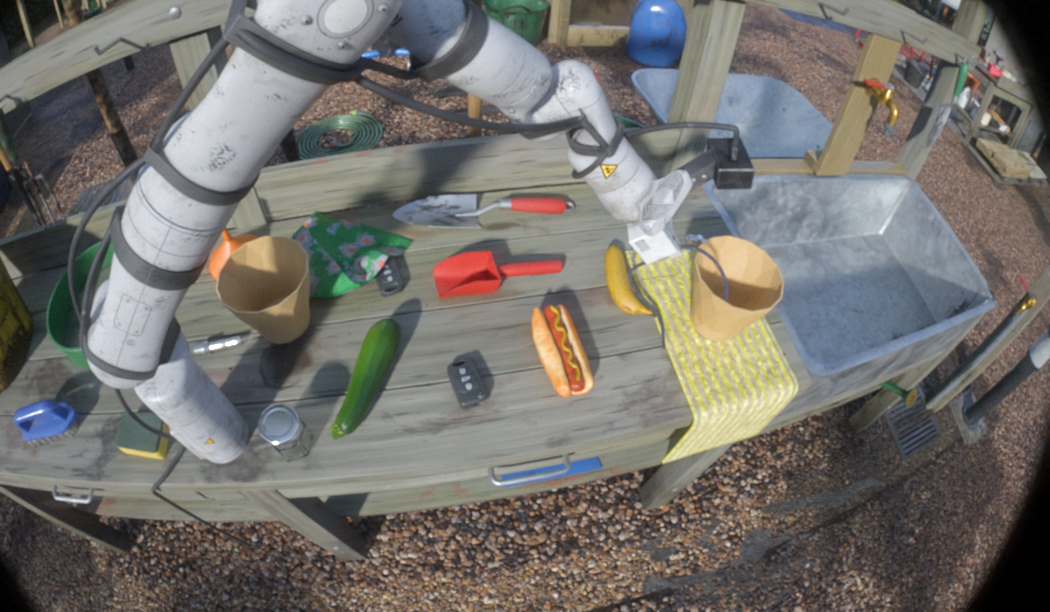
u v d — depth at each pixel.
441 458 0.676
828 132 1.792
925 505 1.324
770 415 0.798
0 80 0.479
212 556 1.256
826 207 1.193
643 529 1.392
